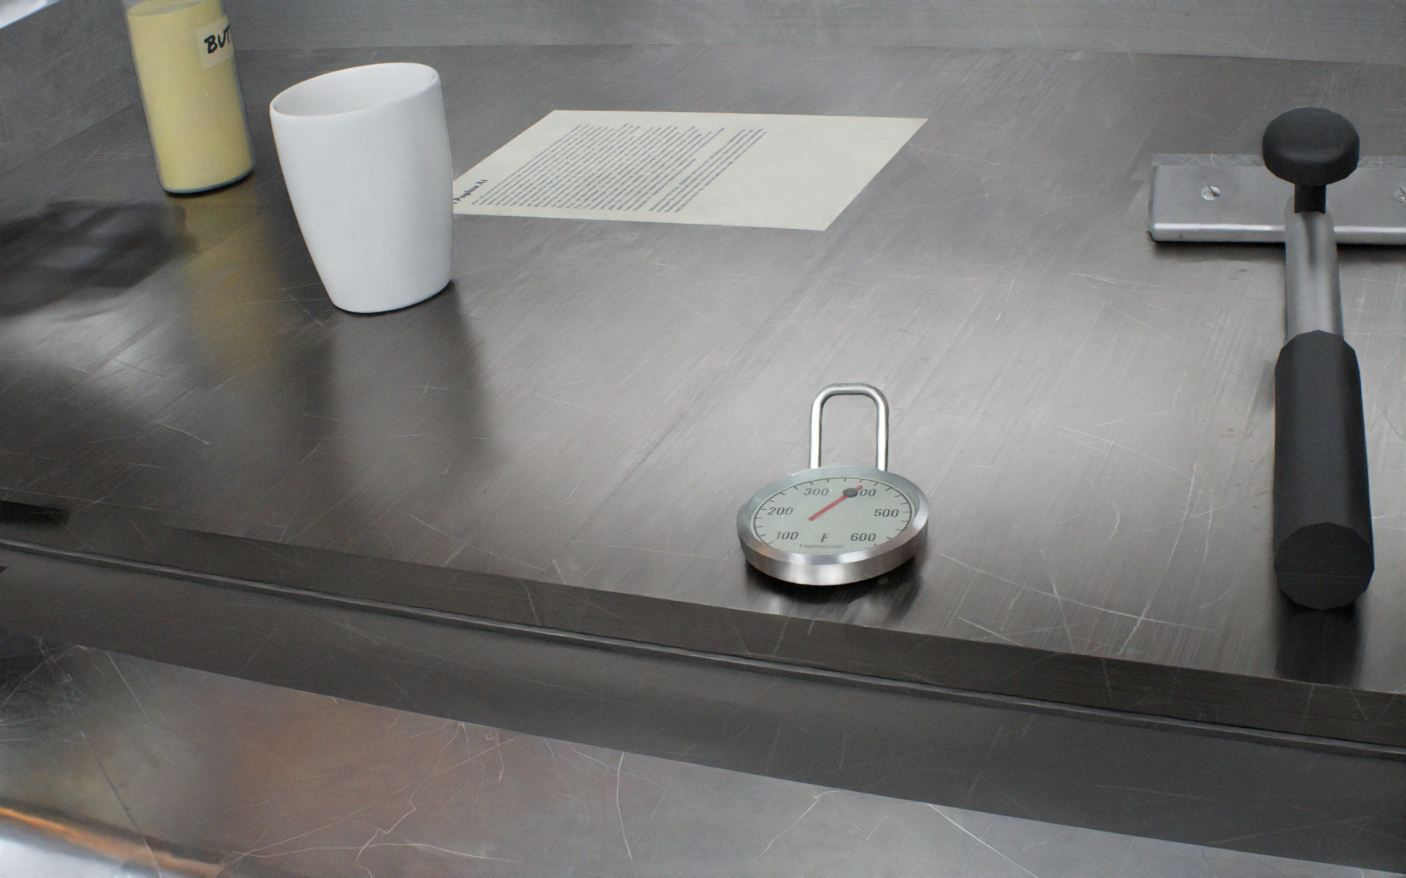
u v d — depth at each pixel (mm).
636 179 994
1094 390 717
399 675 637
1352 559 556
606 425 739
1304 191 776
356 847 514
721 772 527
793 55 1174
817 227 901
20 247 1030
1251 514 623
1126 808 531
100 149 1189
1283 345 734
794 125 1045
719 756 577
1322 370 637
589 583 634
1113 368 732
